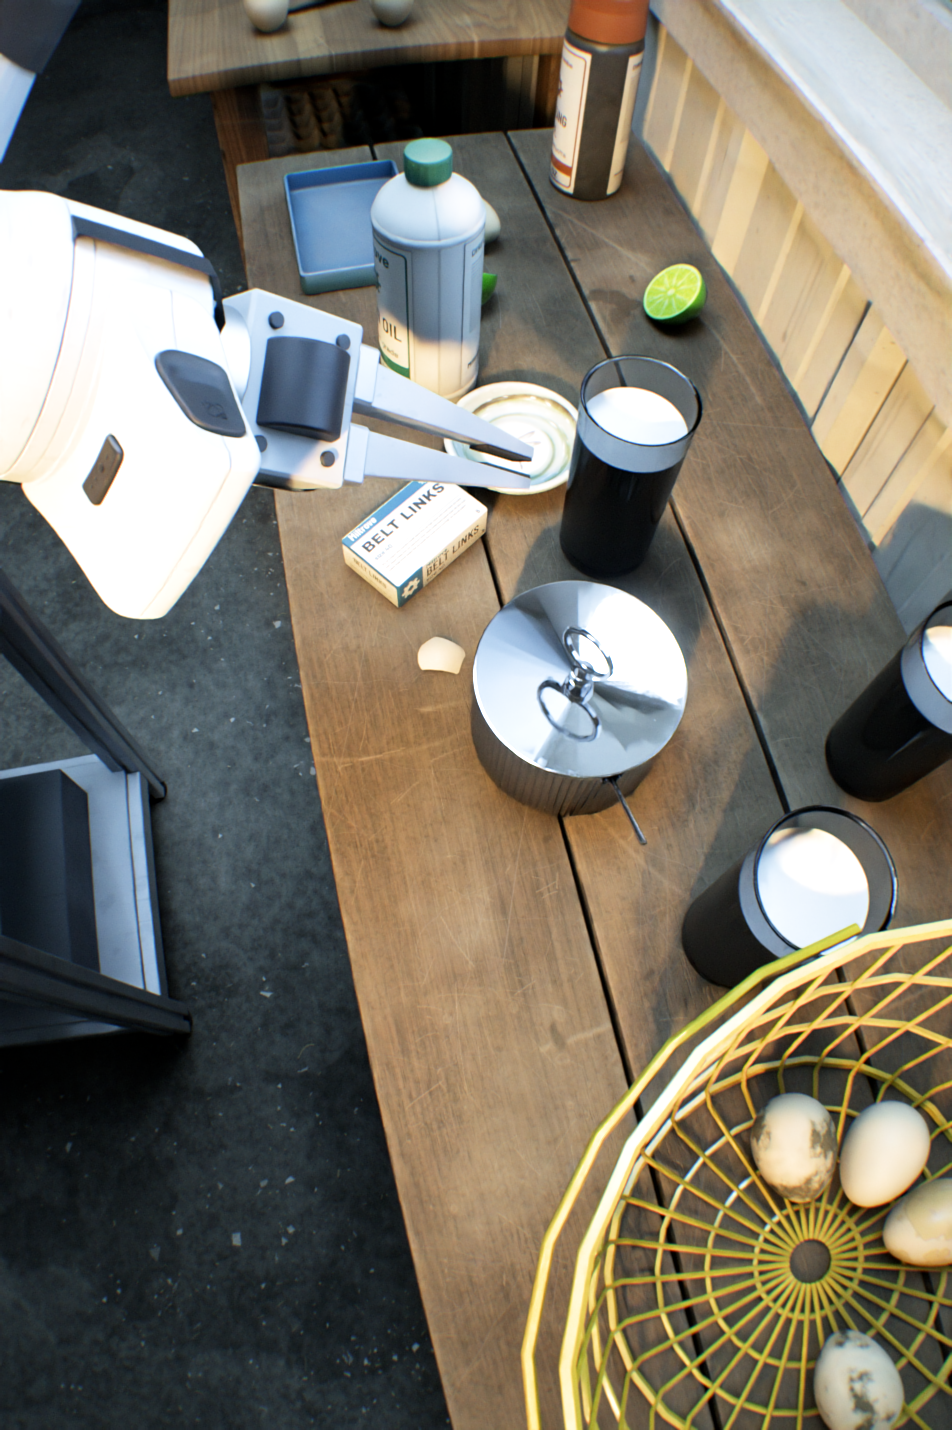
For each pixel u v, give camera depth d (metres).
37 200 0.216
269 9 0.707
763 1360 0.374
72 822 1.081
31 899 1.002
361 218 0.710
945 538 0.534
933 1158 0.422
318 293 0.670
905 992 0.461
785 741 0.523
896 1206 0.392
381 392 0.341
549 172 0.739
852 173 0.494
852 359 0.561
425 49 0.739
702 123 0.705
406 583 0.534
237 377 0.274
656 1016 0.455
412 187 0.469
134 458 0.225
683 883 0.486
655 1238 0.406
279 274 0.681
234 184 0.858
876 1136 0.389
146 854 1.146
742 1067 0.444
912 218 0.437
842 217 0.519
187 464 0.216
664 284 0.655
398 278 0.509
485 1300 0.392
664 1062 0.301
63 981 0.778
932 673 0.421
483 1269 0.399
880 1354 0.348
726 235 0.700
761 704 0.533
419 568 0.536
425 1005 0.455
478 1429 0.364
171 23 0.757
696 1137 0.428
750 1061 0.415
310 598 0.554
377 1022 0.450
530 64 1.100
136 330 0.220
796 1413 0.363
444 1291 0.393
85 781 1.172
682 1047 0.448
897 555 0.592
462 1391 0.372
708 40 0.609
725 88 0.609
